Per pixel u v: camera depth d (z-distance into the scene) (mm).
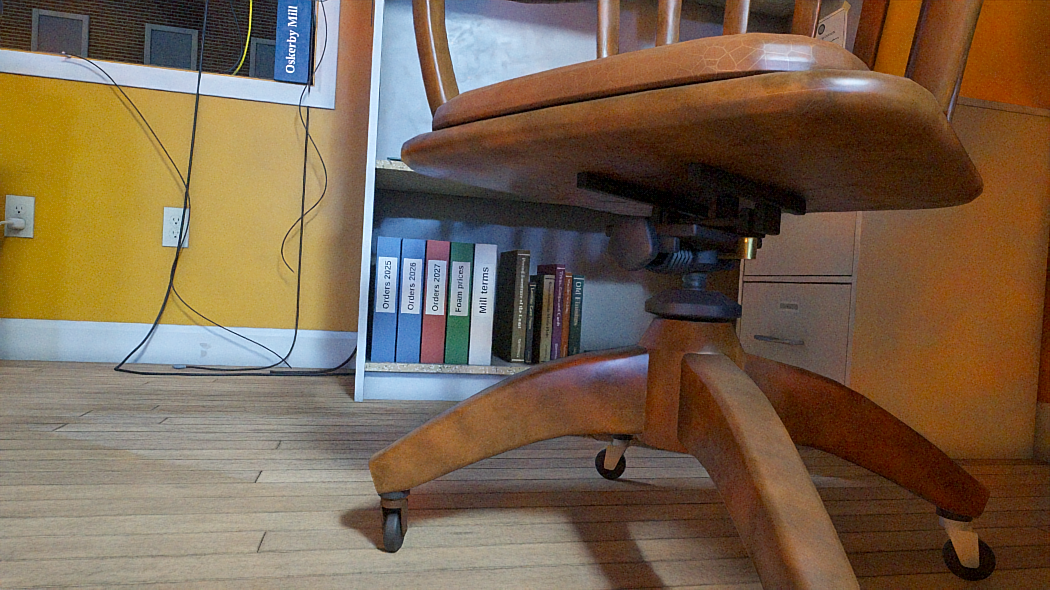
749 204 791
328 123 1999
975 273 1270
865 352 1221
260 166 1960
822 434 683
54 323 1848
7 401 1304
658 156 542
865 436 686
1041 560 779
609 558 712
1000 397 1294
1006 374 1295
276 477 924
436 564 672
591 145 515
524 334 1671
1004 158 1277
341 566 655
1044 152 1298
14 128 1815
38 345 1839
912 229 1235
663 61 443
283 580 618
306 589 603
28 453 969
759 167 563
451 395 1588
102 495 814
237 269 1955
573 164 599
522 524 798
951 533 708
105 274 1877
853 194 675
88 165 1858
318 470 968
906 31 1720
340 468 984
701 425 579
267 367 1912
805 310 1353
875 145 462
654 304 686
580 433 672
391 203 1875
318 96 1984
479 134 550
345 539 722
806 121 410
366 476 952
